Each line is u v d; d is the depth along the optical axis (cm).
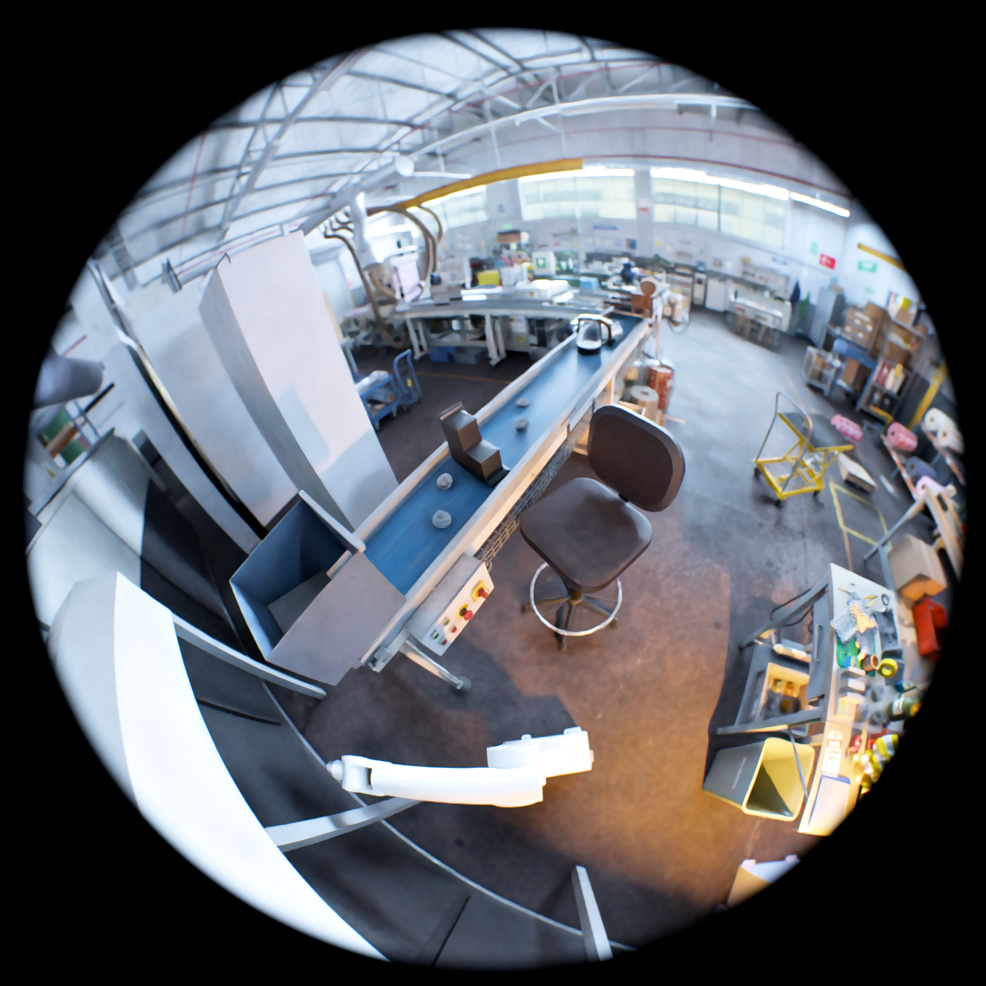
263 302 80.1
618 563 98.3
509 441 128.1
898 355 150.5
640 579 167.3
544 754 81.4
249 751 64.6
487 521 108.6
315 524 77.8
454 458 123.6
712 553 167.4
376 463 168.0
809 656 83.9
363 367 488.4
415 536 104.2
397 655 156.4
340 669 62.4
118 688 19.5
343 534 59.4
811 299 399.3
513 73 196.5
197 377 129.1
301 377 110.8
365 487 166.5
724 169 302.1
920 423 116.0
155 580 93.8
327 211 283.8
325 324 109.3
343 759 51.3
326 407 128.1
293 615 68.8
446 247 951.3
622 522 109.3
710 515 187.0
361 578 60.6
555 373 161.2
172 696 33.4
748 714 81.6
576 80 210.5
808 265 342.0
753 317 541.7
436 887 47.4
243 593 60.1
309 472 145.2
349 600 59.3
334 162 403.5
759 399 281.1
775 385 304.8
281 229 237.7
